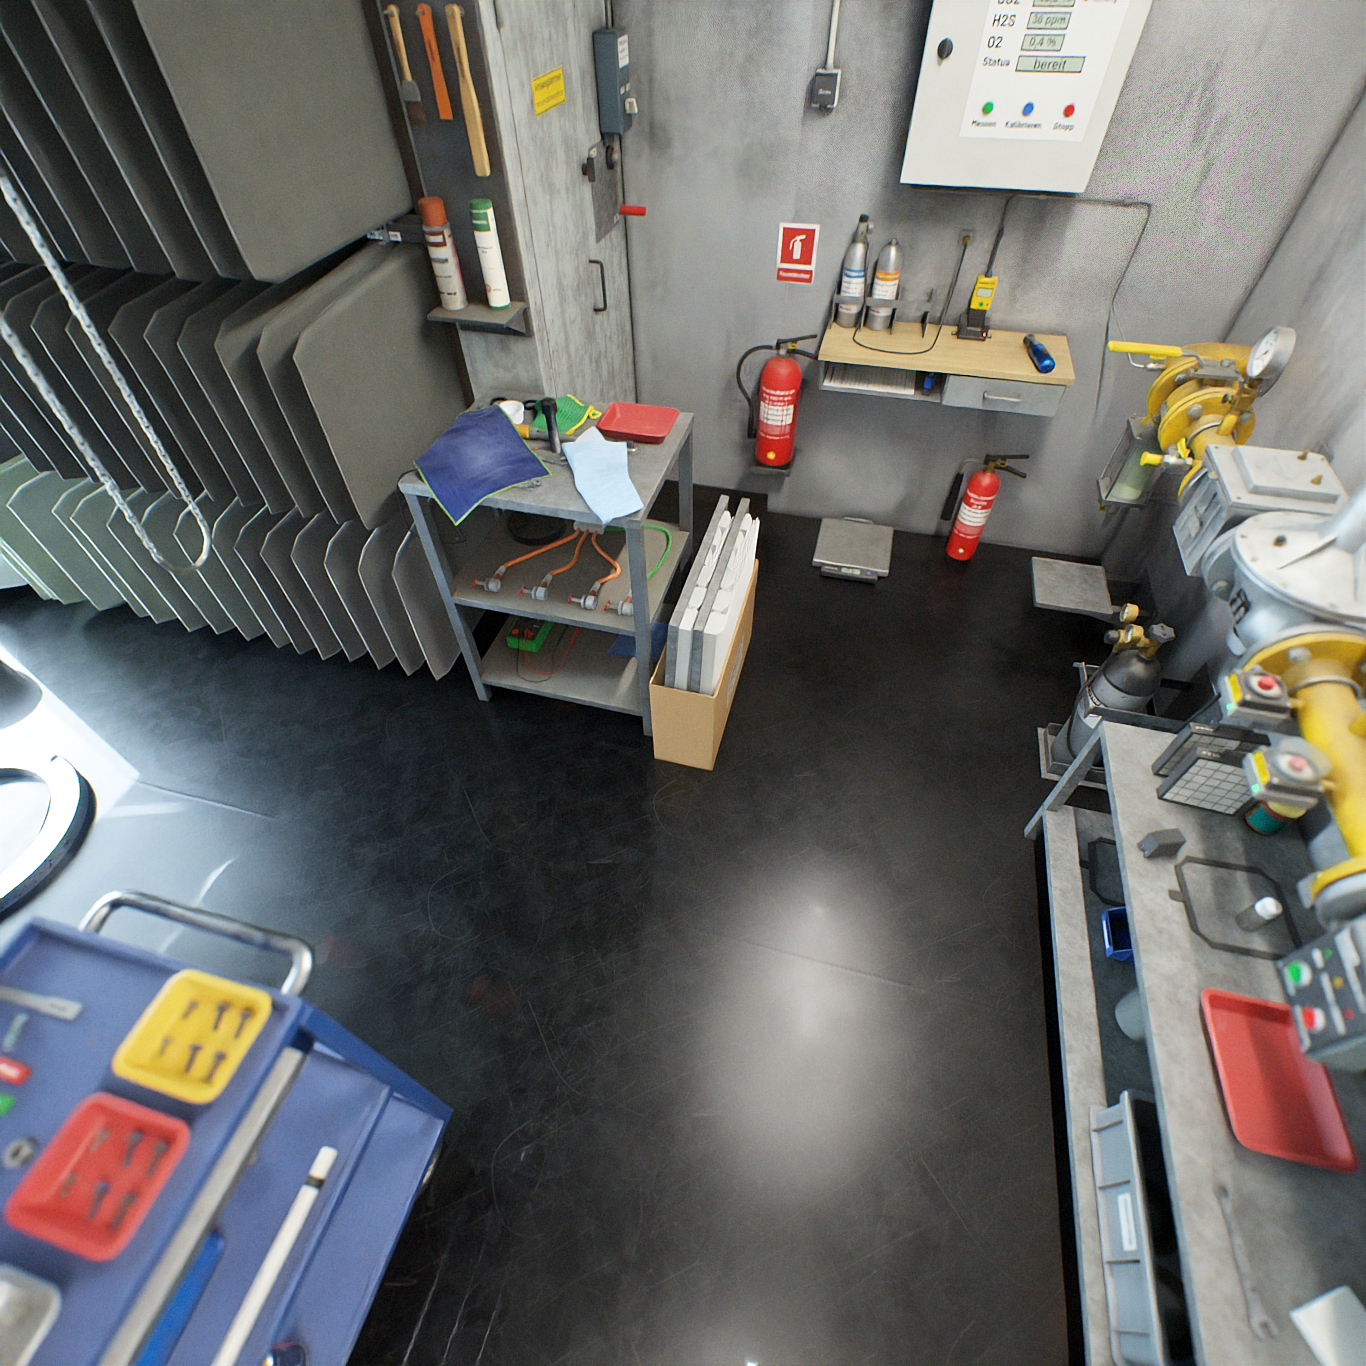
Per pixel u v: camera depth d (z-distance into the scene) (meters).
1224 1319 0.960
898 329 2.340
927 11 1.826
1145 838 1.401
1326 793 1.031
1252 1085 1.141
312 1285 1.263
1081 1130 1.408
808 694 2.383
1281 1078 1.147
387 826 2.071
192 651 2.565
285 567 2.131
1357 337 1.572
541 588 1.986
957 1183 1.483
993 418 2.537
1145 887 1.369
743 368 2.649
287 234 1.440
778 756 2.215
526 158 1.703
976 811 2.074
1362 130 1.703
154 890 1.949
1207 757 1.377
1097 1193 1.328
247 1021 0.892
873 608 2.661
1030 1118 1.559
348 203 1.572
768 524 3.021
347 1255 1.289
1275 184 1.891
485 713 2.350
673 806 2.101
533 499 1.685
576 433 1.887
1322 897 0.926
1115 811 1.489
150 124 1.238
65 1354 0.694
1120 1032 1.526
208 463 1.903
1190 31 1.731
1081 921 1.689
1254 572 1.157
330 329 1.592
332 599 2.214
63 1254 0.744
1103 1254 1.270
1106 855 1.802
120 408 1.770
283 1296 0.988
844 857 1.982
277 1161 1.112
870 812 2.077
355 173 1.572
